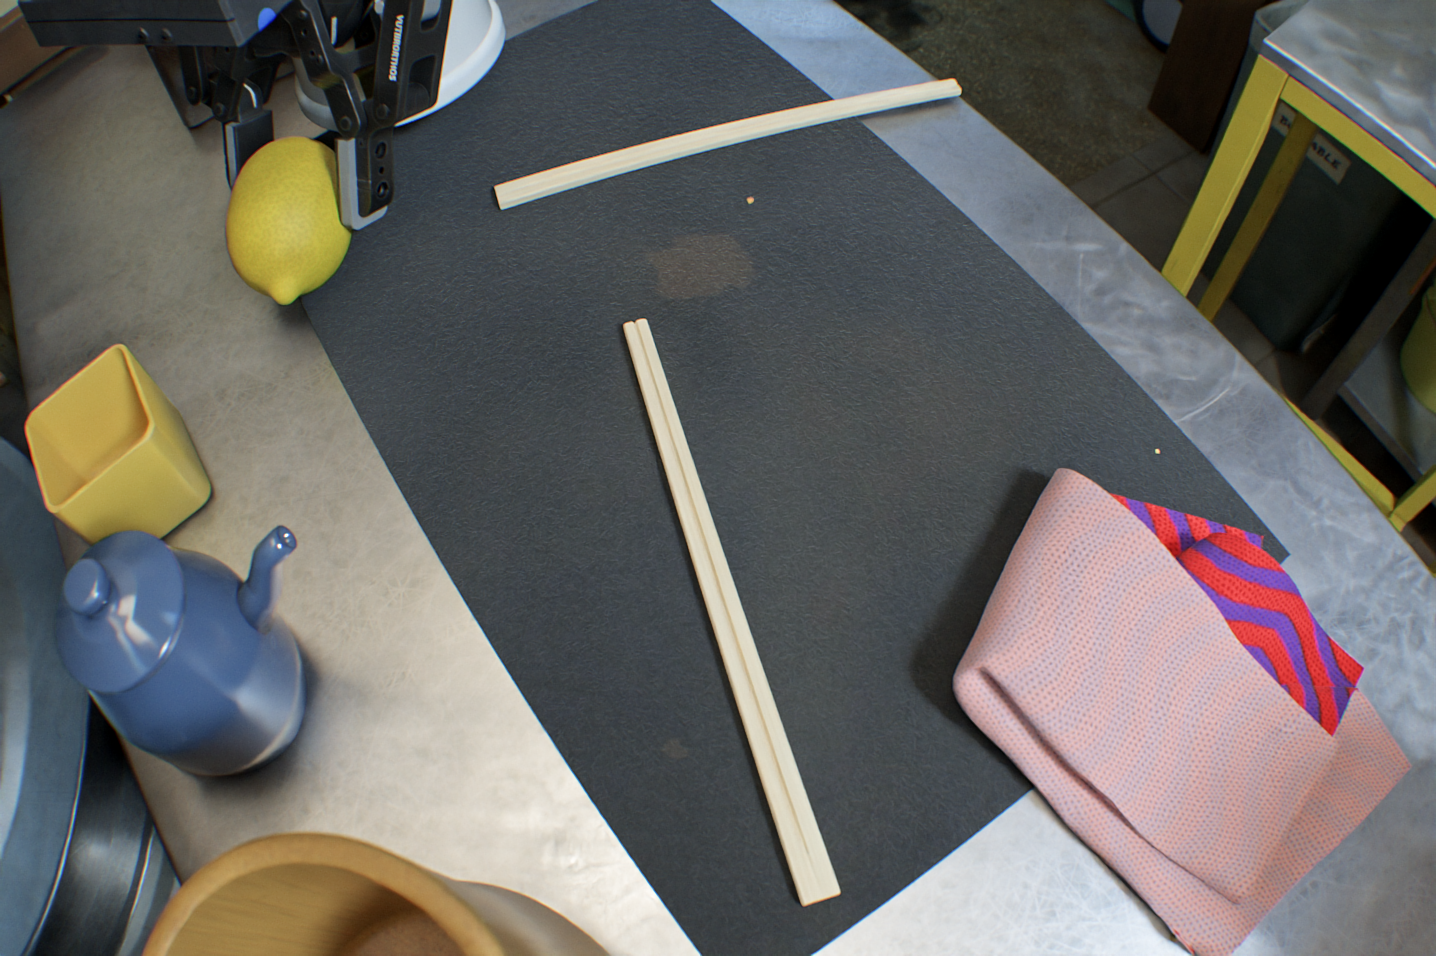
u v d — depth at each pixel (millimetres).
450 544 323
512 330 360
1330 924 268
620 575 319
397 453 338
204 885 159
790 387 350
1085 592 292
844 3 1913
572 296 367
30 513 553
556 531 325
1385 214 1183
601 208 386
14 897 440
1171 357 362
